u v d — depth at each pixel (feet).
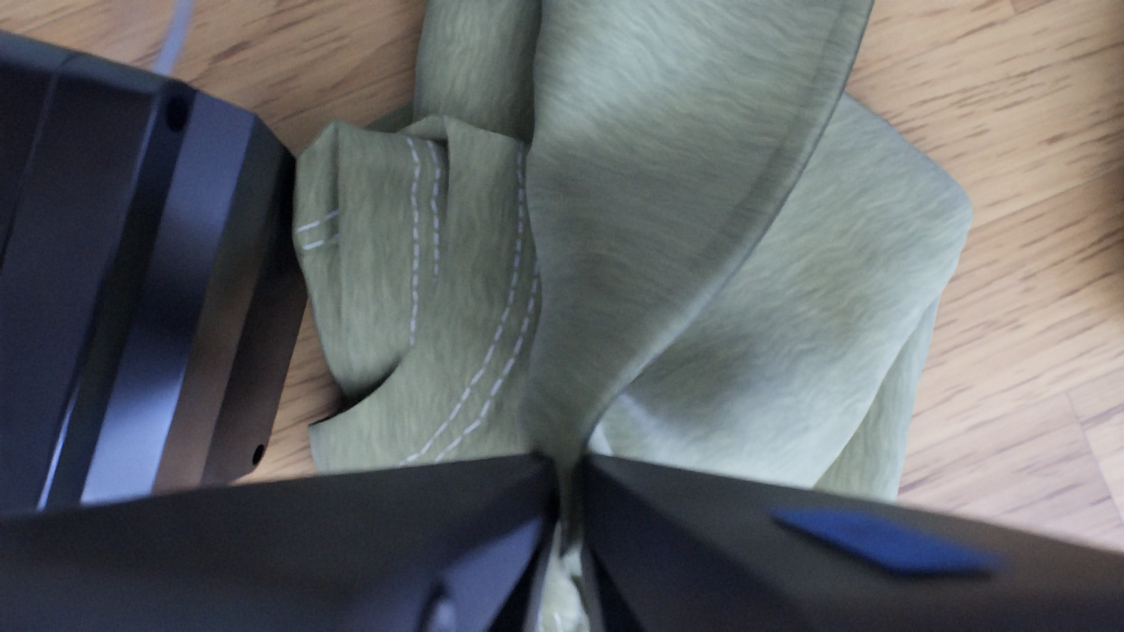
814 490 0.172
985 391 0.493
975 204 0.498
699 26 0.453
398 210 0.428
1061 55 0.501
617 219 0.377
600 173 0.420
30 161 0.273
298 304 0.477
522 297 0.422
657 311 0.322
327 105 0.501
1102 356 0.494
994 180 0.498
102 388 0.288
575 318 0.329
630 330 0.312
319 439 0.445
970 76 0.500
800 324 0.431
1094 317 0.495
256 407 0.452
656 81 0.447
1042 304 0.495
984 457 0.492
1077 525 0.490
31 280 0.271
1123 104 0.500
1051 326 0.495
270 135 0.351
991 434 0.492
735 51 0.457
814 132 0.433
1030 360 0.494
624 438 0.320
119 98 0.274
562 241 0.378
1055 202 0.497
